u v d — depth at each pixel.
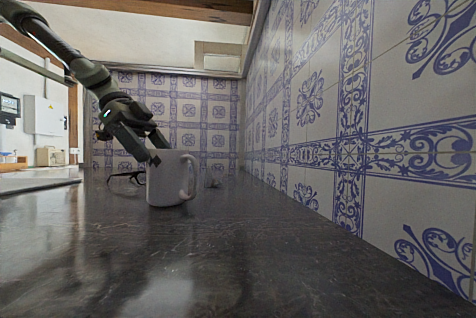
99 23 1.684
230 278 0.136
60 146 2.033
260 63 0.794
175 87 1.254
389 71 0.179
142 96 1.231
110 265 0.148
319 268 0.151
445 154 0.133
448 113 0.132
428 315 0.107
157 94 1.242
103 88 0.337
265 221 0.258
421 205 0.148
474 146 0.118
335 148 0.261
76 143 2.257
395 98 0.173
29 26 0.331
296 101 0.402
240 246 0.185
